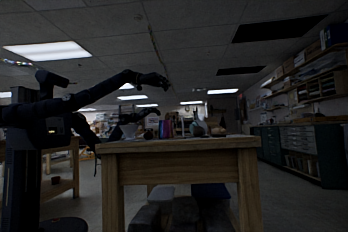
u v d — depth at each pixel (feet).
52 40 8.561
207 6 6.716
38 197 3.681
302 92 10.015
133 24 7.607
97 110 34.397
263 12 7.259
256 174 2.631
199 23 7.785
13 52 9.610
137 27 7.847
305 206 5.959
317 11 7.467
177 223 3.021
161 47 9.874
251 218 2.591
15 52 9.650
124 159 2.911
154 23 7.619
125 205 6.770
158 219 3.584
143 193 8.006
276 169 11.025
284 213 5.540
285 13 7.421
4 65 11.278
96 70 12.891
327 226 4.822
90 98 2.792
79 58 10.683
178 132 9.435
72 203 7.261
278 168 11.252
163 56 11.096
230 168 2.753
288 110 13.118
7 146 3.413
